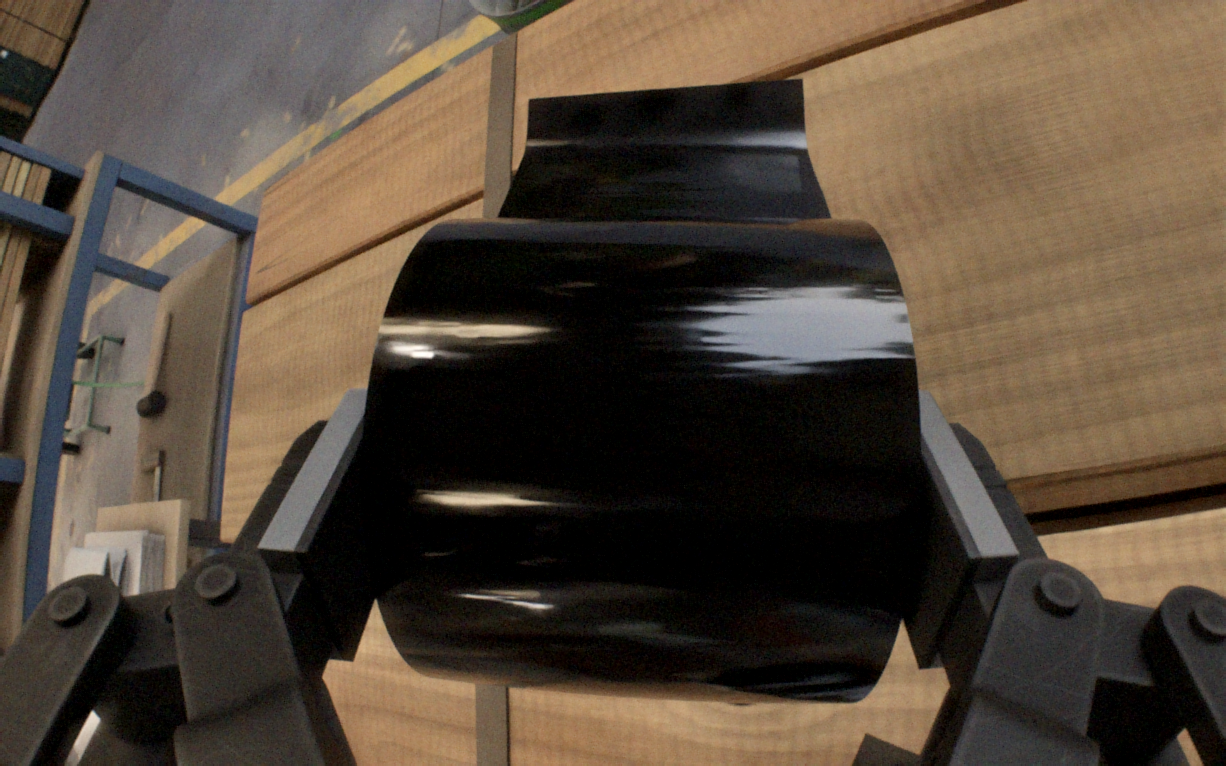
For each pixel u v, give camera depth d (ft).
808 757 0.705
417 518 0.300
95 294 10.496
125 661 0.214
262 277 1.674
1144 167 0.630
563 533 0.292
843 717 0.696
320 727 0.186
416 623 0.319
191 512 5.248
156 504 3.133
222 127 8.388
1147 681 0.191
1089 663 0.185
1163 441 0.574
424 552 0.302
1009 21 0.751
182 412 5.747
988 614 0.226
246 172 7.433
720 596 0.288
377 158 1.479
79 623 0.208
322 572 0.262
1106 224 0.647
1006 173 0.724
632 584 0.292
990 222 0.726
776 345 0.294
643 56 1.091
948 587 0.250
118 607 0.217
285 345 1.523
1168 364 0.585
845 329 0.294
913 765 0.638
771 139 0.567
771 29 0.958
